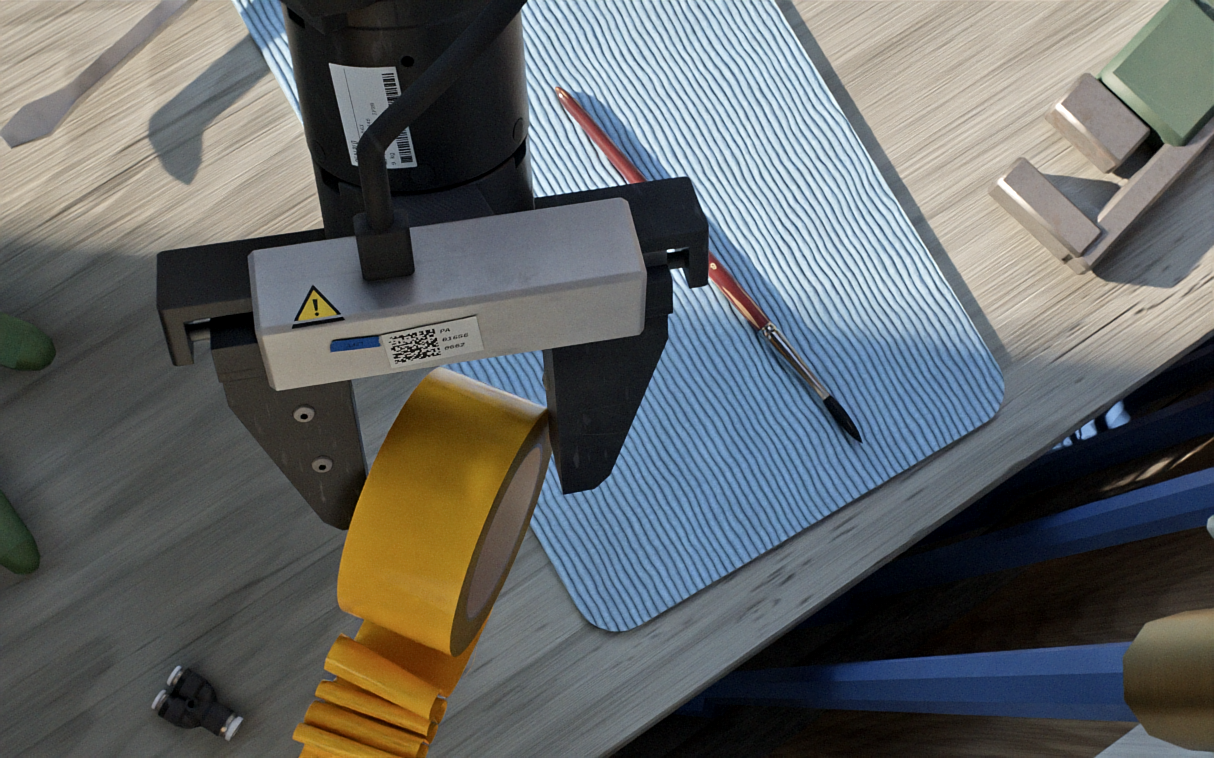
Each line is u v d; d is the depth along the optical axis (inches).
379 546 19.62
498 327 15.53
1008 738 30.32
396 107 13.64
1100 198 30.06
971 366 29.09
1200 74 29.73
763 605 28.17
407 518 19.51
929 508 28.73
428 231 15.56
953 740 33.07
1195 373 42.73
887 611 59.33
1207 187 30.27
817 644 62.73
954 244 29.65
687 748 58.77
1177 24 29.87
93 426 27.76
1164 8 30.04
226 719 26.65
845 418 28.44
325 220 17.49
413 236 15.53
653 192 18.79
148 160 28.68
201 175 28.71
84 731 26.85
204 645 27.26
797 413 28.67
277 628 27.41
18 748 26.72
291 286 15.19
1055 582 42.95
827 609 49.00
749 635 28.06
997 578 50.74
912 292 29.25
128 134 28.73
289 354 15.24
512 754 27.36
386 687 20.67
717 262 28.73
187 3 28.48
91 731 26.86
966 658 22.17
